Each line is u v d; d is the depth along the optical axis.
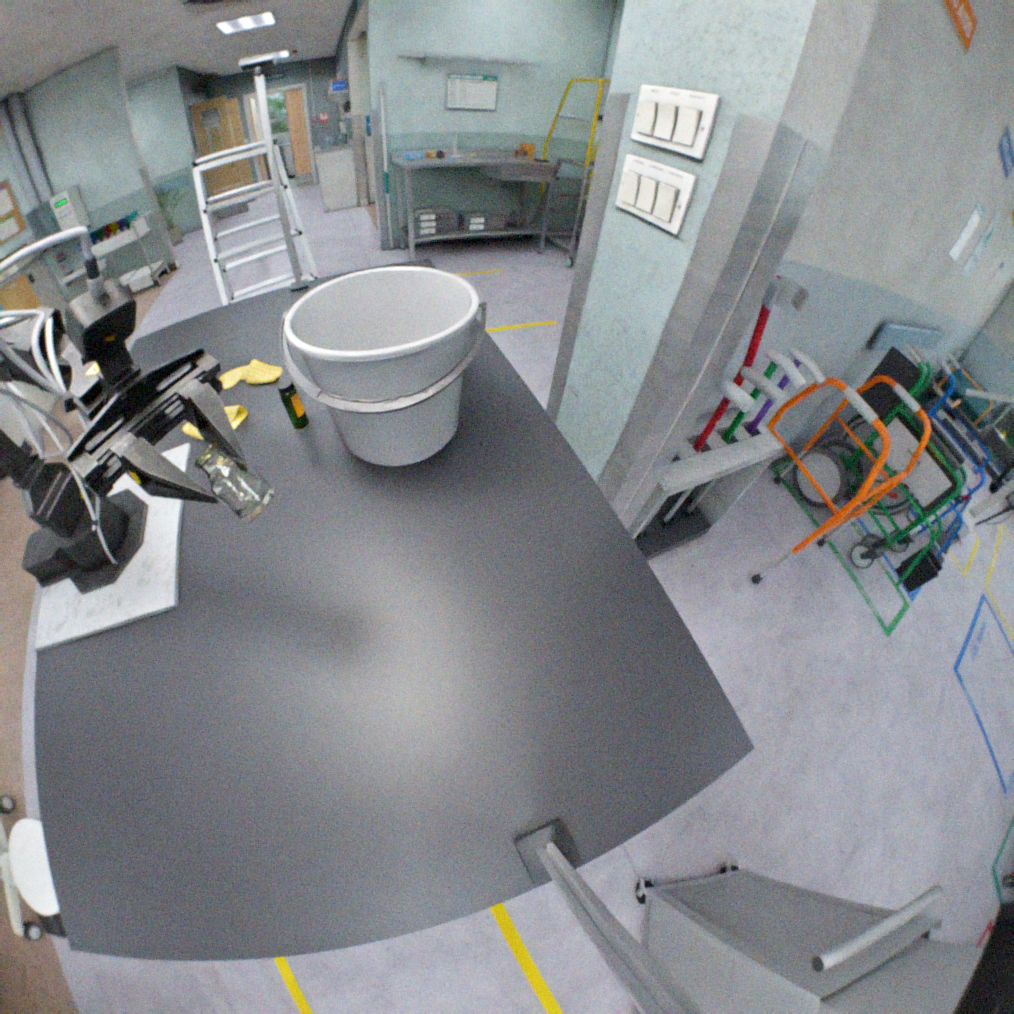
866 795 0.855
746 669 1.170
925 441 0.916
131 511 0.492
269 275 2.701
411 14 1.364
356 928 0.253
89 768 0.275
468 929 0.675
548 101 2.273
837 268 0.711
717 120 0.274
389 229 2.846
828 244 0.628
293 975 0.499
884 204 0.542
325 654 0.439
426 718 0.410
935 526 1.693
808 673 1.158
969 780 0.779
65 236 0.100
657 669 0.463
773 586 1.372
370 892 0.283
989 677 1.074
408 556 0.530
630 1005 0.515
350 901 0.272
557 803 0.363
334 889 0.277
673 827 0.868
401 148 2.296
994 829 0.577
